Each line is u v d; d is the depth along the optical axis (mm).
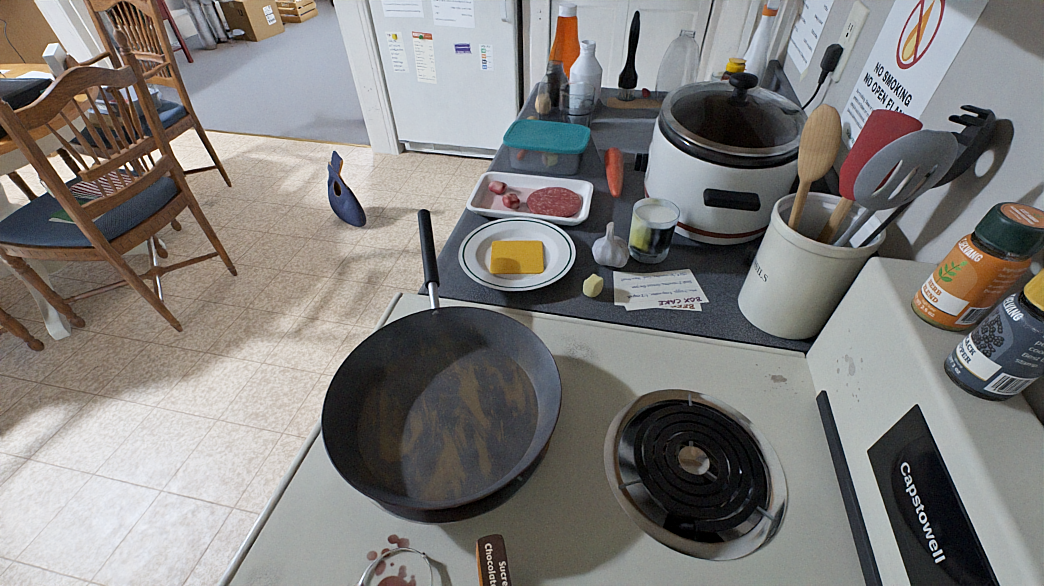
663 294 699
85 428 1553
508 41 2315
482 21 2276
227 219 2430
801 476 497
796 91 1011
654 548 446
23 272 1662
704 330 648
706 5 2111
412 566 435
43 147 1562
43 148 1562
